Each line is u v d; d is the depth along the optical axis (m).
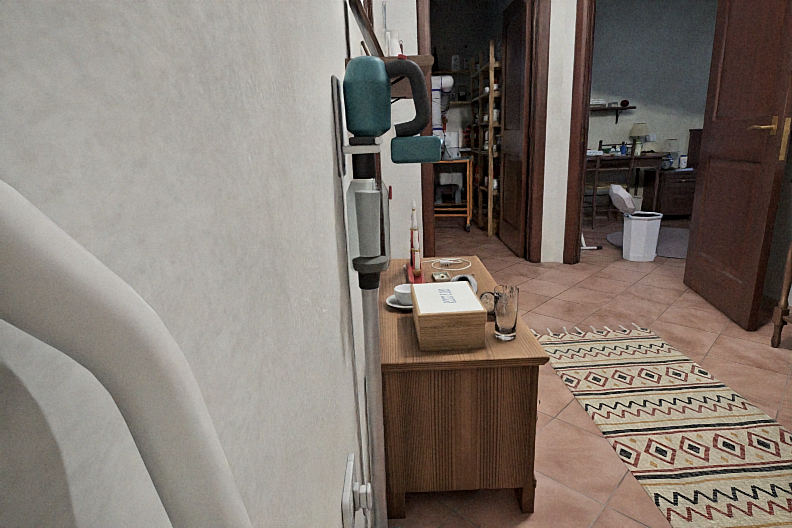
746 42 2.375
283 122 0.413
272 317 0.349
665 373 1.996
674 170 5.136
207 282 0.232
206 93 0.241
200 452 0.136
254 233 0.314
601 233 4.747
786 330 2.357
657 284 3.140
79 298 0.101
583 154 3.490
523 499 1.289
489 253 4.157
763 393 1.819
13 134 0.116
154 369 0.124
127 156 0.166
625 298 2.911
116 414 0.153
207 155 0.239
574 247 3.659
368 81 0.764
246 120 0.307
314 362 0.511
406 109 3.479
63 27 0.135
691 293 2.943
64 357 0.130
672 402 1.783
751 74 2.331
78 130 0.140
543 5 3.278
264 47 0.359
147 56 0.183
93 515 0.139
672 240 4.303
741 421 1.647
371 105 0.776
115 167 0.159
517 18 3.702
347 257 0.818
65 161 0.134
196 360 0.215
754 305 2.317
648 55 5.083
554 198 3.669
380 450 0.991
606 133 5.308
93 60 0.149
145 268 0.175
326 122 0.692
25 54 0.120
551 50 3.374
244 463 0.273
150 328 0.122
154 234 0.183
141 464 0.166
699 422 1.655
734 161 2.507
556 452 1.546
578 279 3.323
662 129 5.300
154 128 0.186
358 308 1.104
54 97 0.131
